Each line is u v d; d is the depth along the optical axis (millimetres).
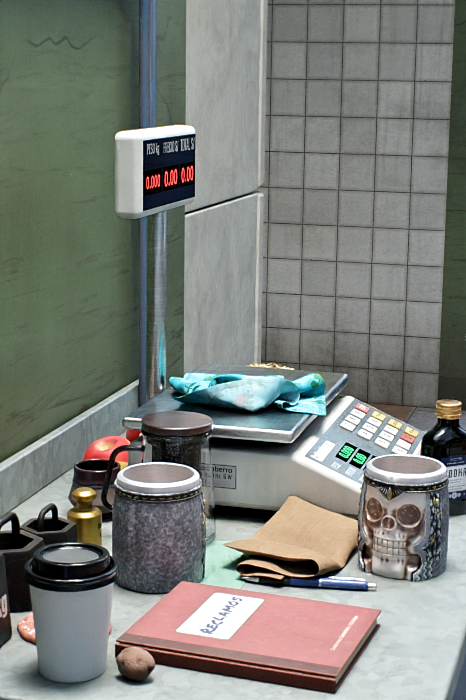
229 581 1472
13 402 1728
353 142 5765
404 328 5852
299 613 1349
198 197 2514
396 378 5901
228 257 2731
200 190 2523
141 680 1234
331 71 5735
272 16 5759
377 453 1755
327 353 5963
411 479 1469
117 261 2049
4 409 1704
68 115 1835
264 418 1685
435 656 1294
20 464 1714
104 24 1936
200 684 1228
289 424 1658
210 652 1256
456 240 5725
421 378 5872
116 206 1691
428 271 5780
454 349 5811
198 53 2457
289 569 1484
